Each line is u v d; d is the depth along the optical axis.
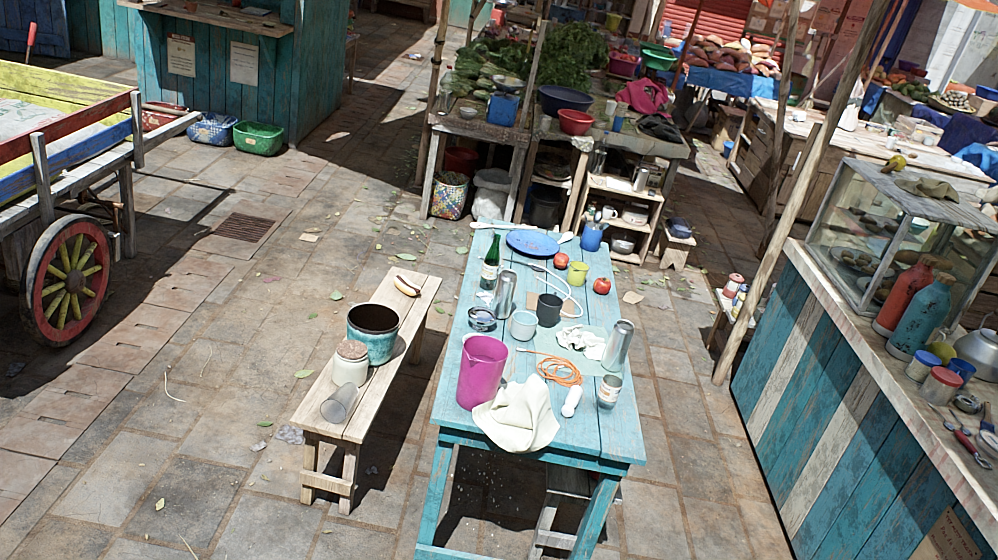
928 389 2.062
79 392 2.611
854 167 2.743
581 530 2.074
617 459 1.831
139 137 3.157
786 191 5.932
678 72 7.713
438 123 4.265
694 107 8.269
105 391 2.642
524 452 1.807
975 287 2.426
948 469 1.828
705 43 8.371
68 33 6.394
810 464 2.582
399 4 11.705
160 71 5.093
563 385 2.045
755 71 7.932
